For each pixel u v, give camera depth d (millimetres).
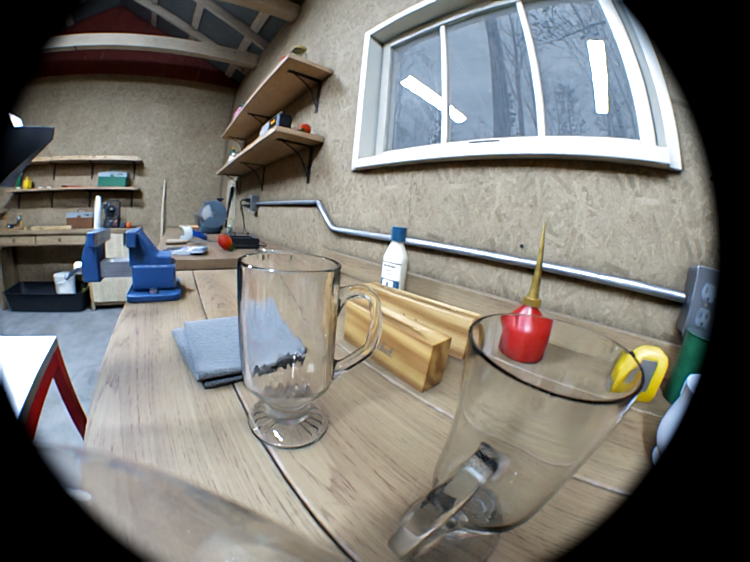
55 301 1402
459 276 557
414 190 656
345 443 178
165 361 241
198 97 2464
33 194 1323
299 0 1329
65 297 1483
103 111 1741
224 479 120
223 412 190
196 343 280
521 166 429
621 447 103
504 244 470
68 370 890
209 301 460
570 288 358
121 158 1899
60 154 1494
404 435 190
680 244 176
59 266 1693
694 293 131
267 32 1754
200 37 1881
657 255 217
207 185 2805
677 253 181
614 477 77
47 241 1331
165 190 2485
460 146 509
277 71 935
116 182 1933
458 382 275
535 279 329
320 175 1025
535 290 328
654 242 222
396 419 212
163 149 2363
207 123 2627
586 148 297
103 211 1991
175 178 2535
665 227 201
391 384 272
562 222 370
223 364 248
